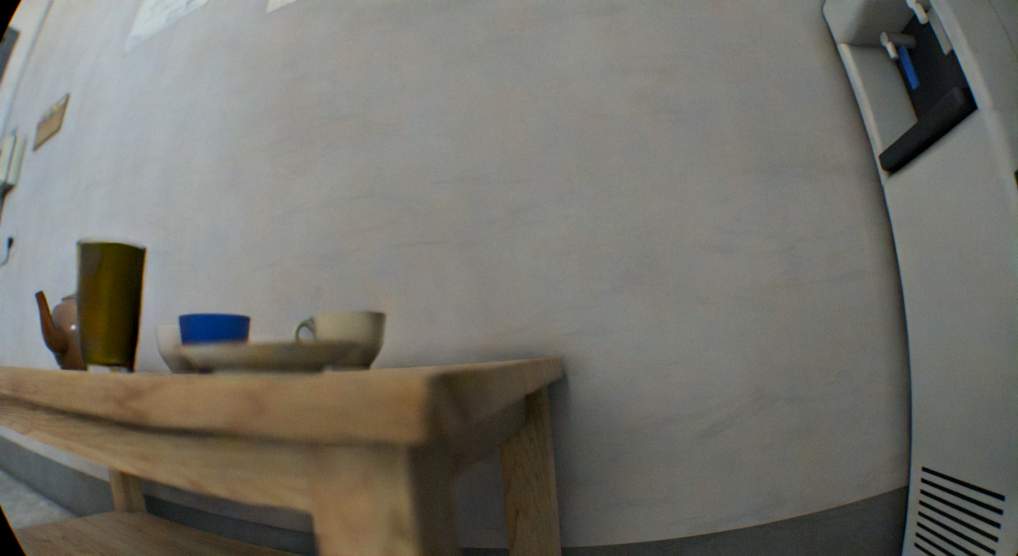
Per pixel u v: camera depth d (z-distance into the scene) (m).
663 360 0.677
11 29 1.232
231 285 0.836
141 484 0.783
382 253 0.781
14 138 1.151
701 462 0.645
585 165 0.739
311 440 0.227
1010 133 0.310
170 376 0.230
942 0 0.345
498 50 0.798
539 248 0.734
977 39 0.328
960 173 0.402
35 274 1.045
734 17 0.728
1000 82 0.318
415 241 0.773
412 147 0.799
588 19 0.776
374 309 0.770
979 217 0.377
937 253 0.478
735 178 0.693
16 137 1.161
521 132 0.766
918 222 0.518
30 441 0.973
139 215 0.930
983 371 0.378
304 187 0.831
